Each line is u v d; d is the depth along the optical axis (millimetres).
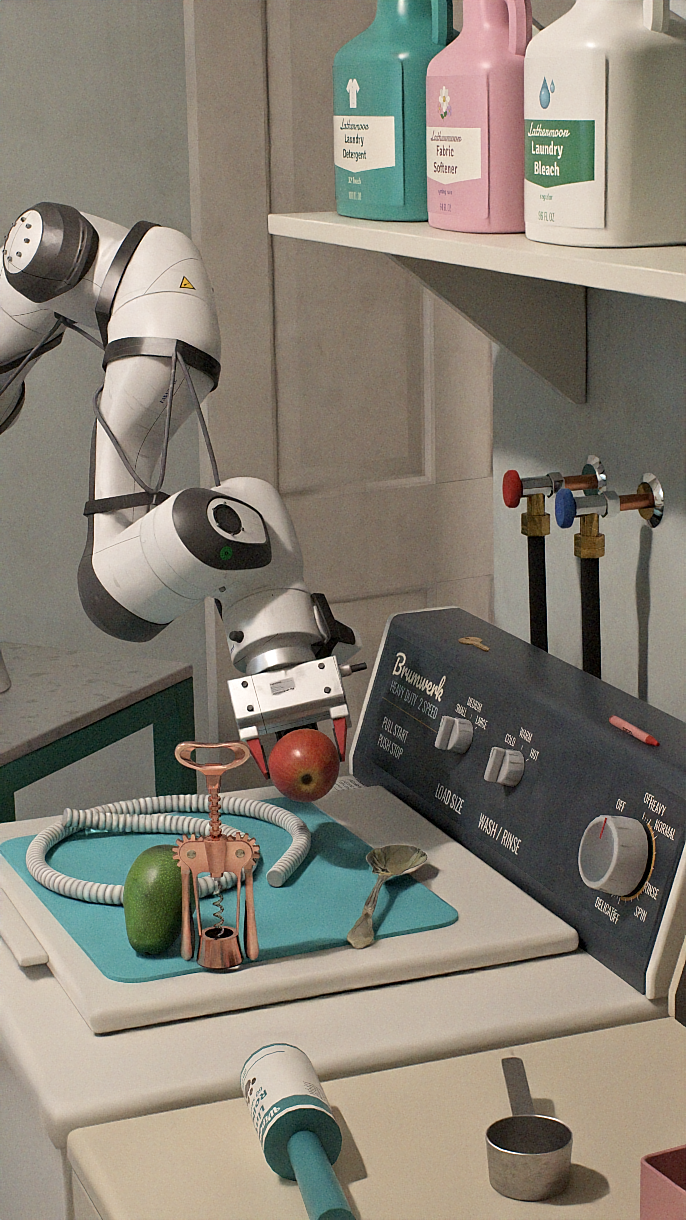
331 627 2086
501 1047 1771
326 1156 1492
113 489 2147
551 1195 1496
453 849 2116
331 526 3462
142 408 2153
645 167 1716
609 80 1699
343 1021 1787
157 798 2220
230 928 1852
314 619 2086
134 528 2066
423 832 2165
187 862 1823
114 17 3513
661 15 1698
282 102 3290
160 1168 1551
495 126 1887
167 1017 1784
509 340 2264
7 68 3469
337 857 2088
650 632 2234
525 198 1820
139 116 3560
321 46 3300
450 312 3494
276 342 3365
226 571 2038
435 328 3486
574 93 1718
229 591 2083
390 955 1863
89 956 1869
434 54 2059
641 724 1972
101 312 2179
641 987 1827
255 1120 1555
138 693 2587
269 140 3295
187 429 3699
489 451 3583
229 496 2058
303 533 3440
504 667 2173
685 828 1809
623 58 1694
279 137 3300
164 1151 1575
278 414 3391
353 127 2146
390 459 3496
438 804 2209
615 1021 1805
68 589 3681
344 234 2082
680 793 1826
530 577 2309
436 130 1964
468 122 1903
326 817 2203
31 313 2378
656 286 1540
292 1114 1517
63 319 2327
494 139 1890
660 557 2199
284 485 3418
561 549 2404
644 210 1724
